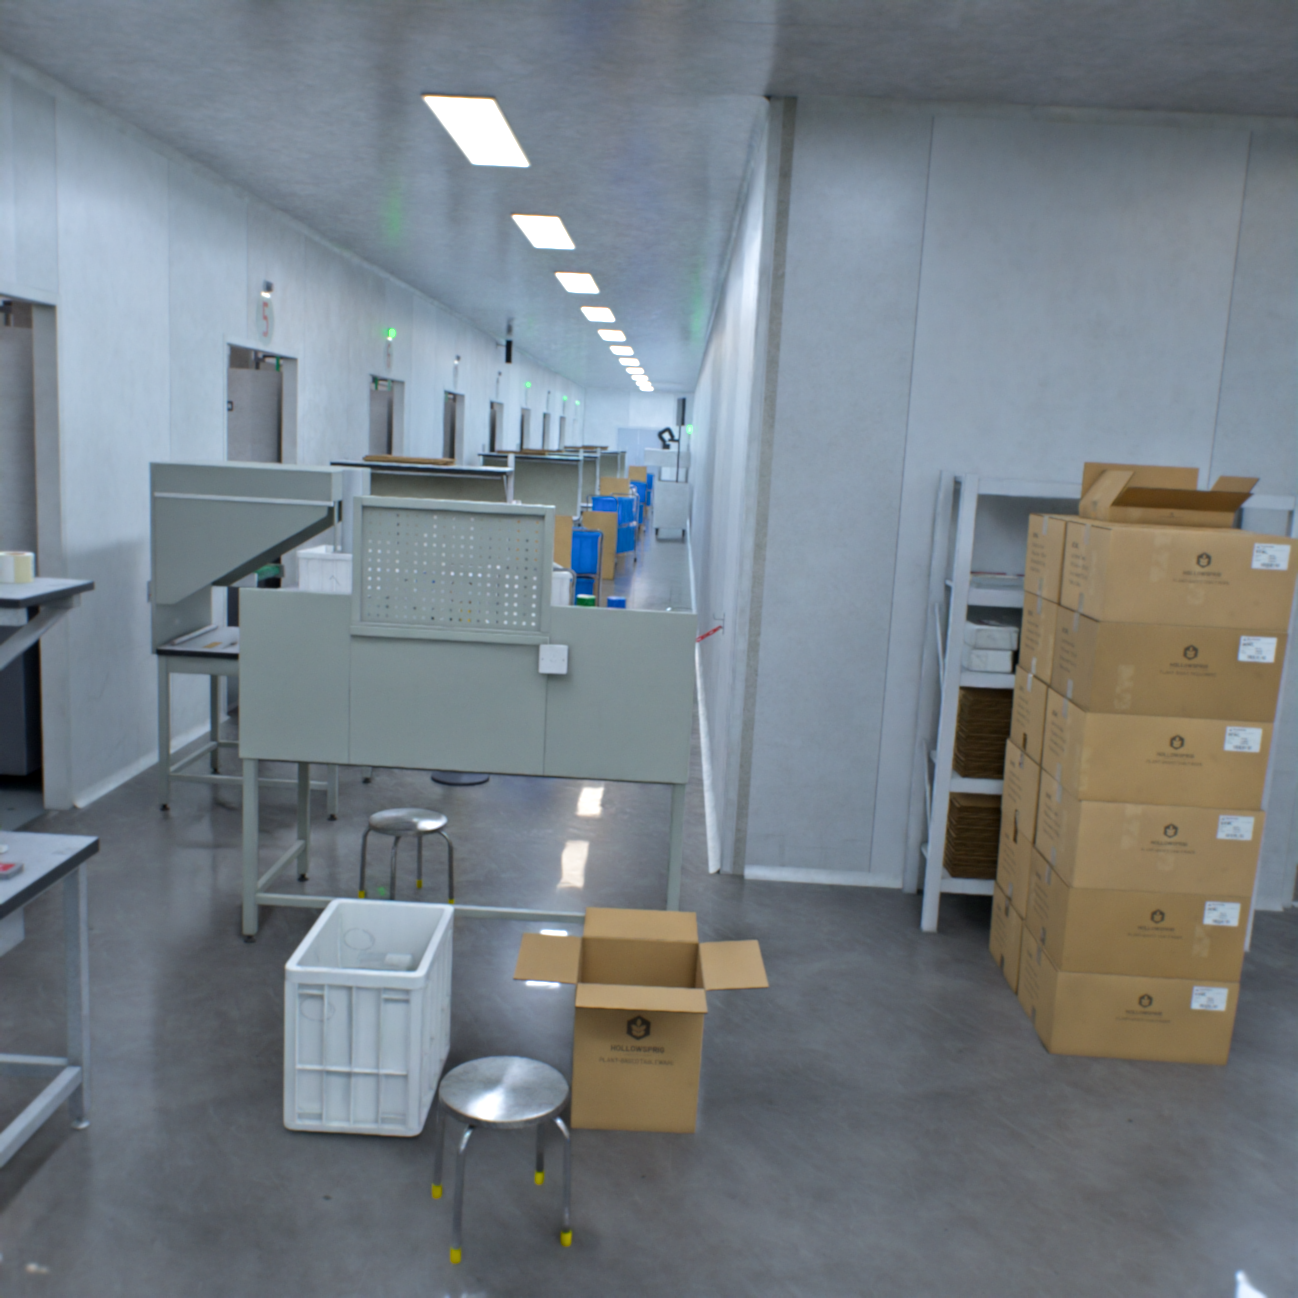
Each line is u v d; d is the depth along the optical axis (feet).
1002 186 16.152
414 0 13.183
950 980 14.517
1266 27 12.646
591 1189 10.114
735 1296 8.934
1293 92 14.749
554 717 13.905
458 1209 9.078
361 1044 10.606
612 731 13.911
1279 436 16.542
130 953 14.074
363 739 14.011
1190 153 16.021
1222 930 12.577
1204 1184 10.645
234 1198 9.752
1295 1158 11.125
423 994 10.570
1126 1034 12.775
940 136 16.079
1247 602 12.064
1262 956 15.735
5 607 8.859
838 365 16.568
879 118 16.067
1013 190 16.156
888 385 16.589
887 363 16.545
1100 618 12.161
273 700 13.971
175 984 13.366
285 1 13.427
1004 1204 10.208
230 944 14.457
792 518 16.902
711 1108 11.444
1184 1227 10.027
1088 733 12.308
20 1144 9.515
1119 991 12.700
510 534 13.645
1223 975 12.658
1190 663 12.154
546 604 13.708
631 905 16.327
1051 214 16.188
